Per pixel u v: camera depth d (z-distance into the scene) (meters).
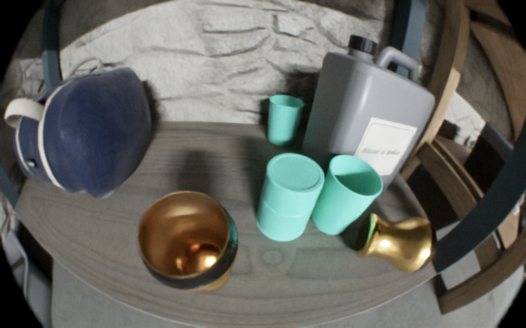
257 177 0.312
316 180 0.181
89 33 0.206
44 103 0.096
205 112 0.456
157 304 0.128
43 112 0.090
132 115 0.233
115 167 0.203
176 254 0.152
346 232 0.241
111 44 0.266
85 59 0.206
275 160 0.198
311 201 0.179
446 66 0.265
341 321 0.236
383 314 0.232
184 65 0.361
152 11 0.244
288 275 0.186
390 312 0.232
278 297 0.163
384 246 0.171
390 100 0.179
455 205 0.282
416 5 0.178
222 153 0.352
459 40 0.178
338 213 0.201
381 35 0.313
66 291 0.112
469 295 0.113
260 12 0.294
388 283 0.171
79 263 0.115
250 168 0.328
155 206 0.127
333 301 0.160
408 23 0.220
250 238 0.222
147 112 0.293
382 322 0.217
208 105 0.443
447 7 0.148
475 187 0.237
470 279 0.145
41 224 0.105
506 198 0.061
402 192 0.322
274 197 0.179
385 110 0.189
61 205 0.164
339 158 0.223
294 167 0.193
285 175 0.182
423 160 0.429
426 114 0.197
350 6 0.272
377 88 0.168
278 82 0.414
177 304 0.136
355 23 0.302
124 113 0.210
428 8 0.207
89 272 0.115
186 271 0.167
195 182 0.284
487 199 0.101
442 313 0.168
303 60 0.377
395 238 0.168
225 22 0.303
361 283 0.176
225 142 0.383
